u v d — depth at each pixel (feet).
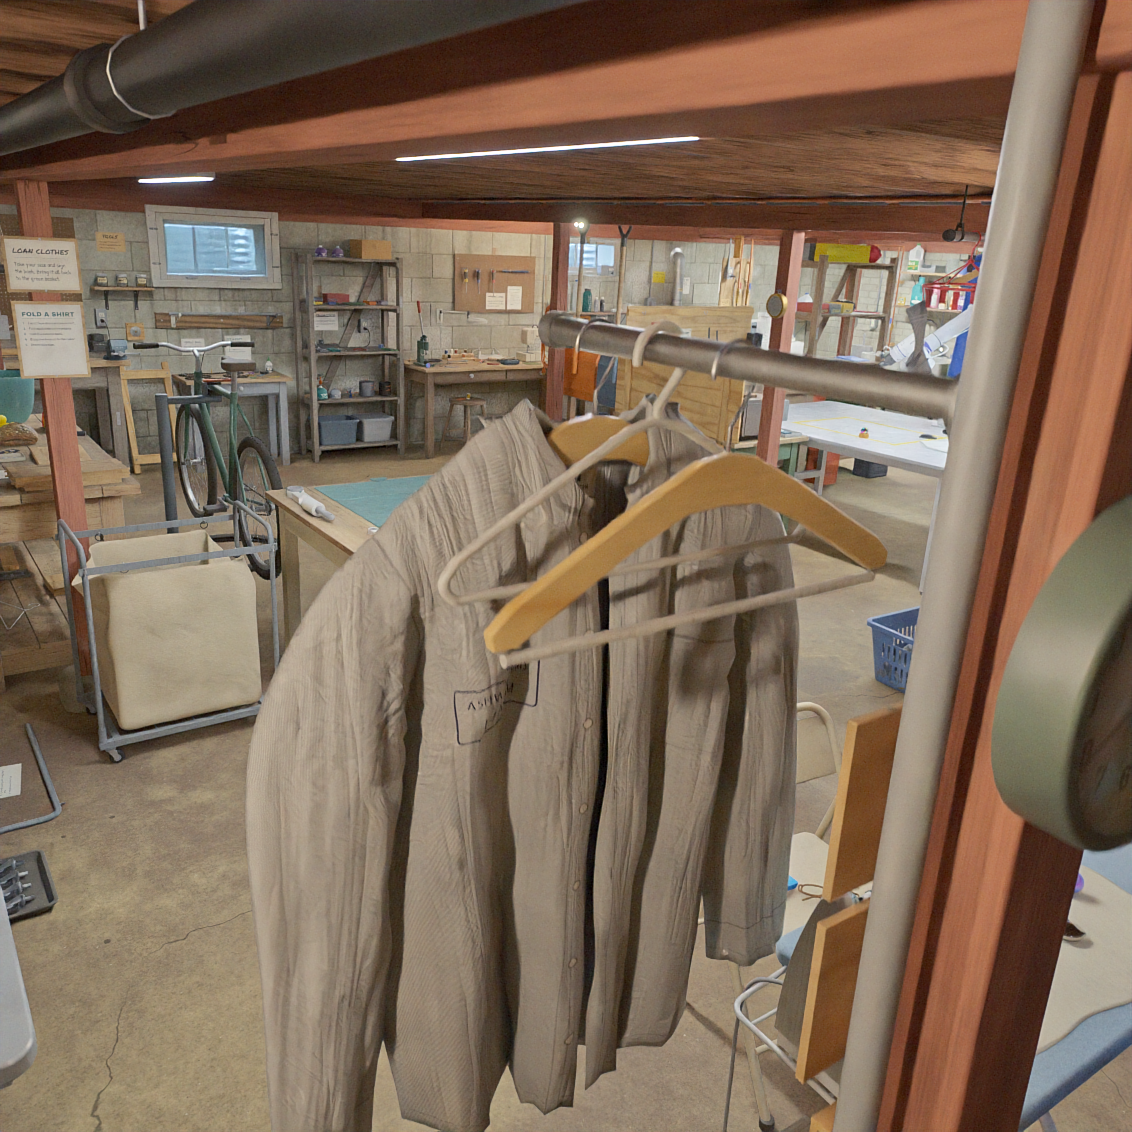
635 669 3.204
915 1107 2.179
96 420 23.925
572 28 2.481
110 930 8.806
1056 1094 3.999
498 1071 3.664
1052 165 1.500
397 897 3.058
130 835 10.151
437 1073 3.299
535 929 3.358
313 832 2.742
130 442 24.083
